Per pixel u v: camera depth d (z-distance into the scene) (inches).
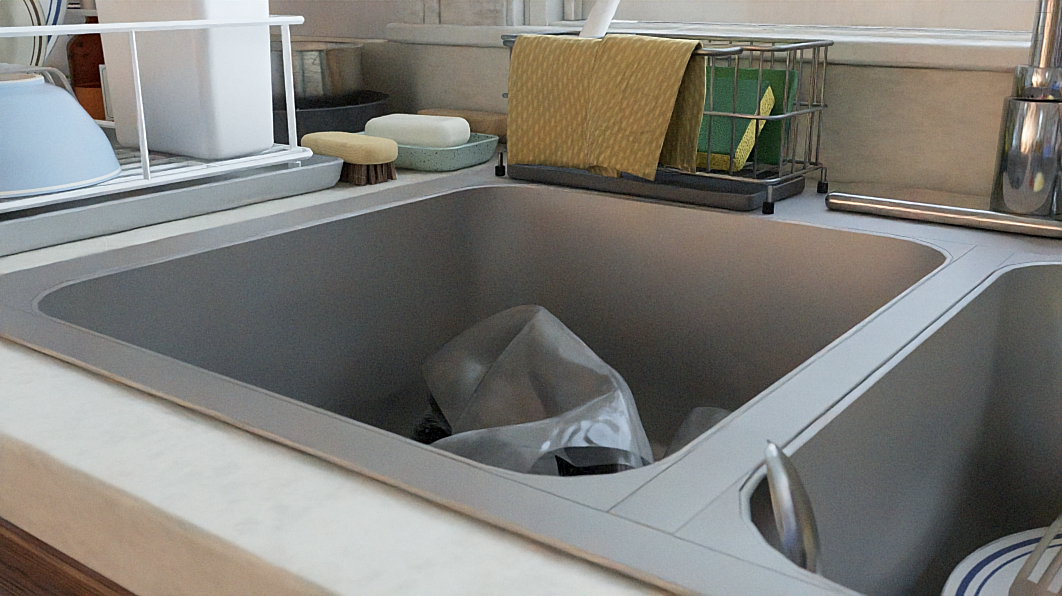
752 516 13.10
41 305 20.75
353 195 31.06
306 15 46.55
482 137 37.18
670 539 11.75
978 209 26.20
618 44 27.85
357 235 28.28
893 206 27.27
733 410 29.59
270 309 26.29
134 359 17.30
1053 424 24.34
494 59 39.96
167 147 30.88
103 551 13.68
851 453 16.13
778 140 30.17
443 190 31.10
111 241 25.64
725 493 12.81
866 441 16.66
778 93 30.27
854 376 16.56
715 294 29.03
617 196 30.32
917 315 19.55
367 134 36.12
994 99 29.69
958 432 21.86
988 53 28.73
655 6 38.22
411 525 12.33
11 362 17.56
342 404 28.98
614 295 31.09
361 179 32.32
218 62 29.32
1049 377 24.03
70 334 18.52
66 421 15.22
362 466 13.52
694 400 30.29
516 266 32.78
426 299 31.05
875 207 27.54
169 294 23.81
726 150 28.89
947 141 30.74
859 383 16.40
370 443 14.18
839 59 31.24
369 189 31.95
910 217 27.09
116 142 38.83
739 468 13.45
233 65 29.76
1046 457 24.60
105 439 14.63
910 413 18.51
